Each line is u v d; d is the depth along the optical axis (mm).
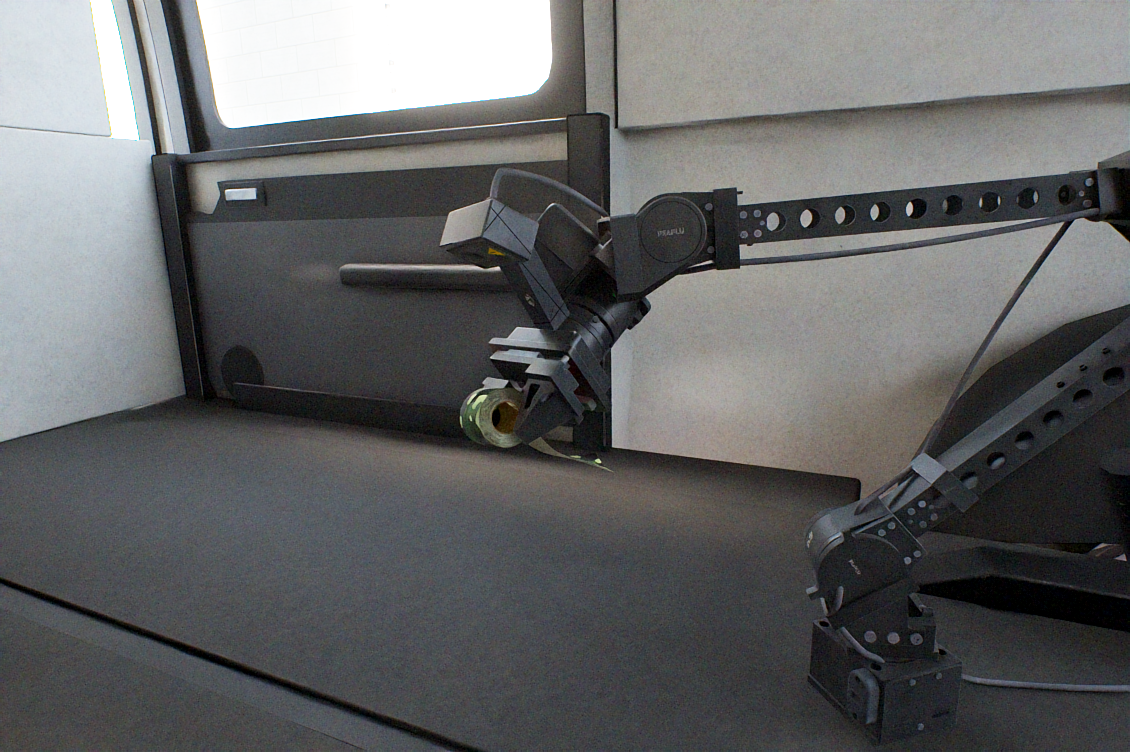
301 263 1676
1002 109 1128
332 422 1668
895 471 1342
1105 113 1074
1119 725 624
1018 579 797
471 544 1005
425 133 1452
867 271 1288
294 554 988
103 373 1740
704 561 938
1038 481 953
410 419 1566
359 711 675
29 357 1587
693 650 747
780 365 1396
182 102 1797
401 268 1479
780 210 563
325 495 1200
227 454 1429
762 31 1195
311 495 1202
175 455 1431
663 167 1396
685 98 1277
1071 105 1088
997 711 646
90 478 1312
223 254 1786
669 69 1276
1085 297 1155
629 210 1447
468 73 5231
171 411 1806
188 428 1621
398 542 1017
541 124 1339
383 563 956
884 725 600
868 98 1152
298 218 1650
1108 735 613
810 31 1164
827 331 1341
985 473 589
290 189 1642
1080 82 1028
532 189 1376
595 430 1405
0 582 948
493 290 1462
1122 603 756
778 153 1297
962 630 770
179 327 1890
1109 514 922
